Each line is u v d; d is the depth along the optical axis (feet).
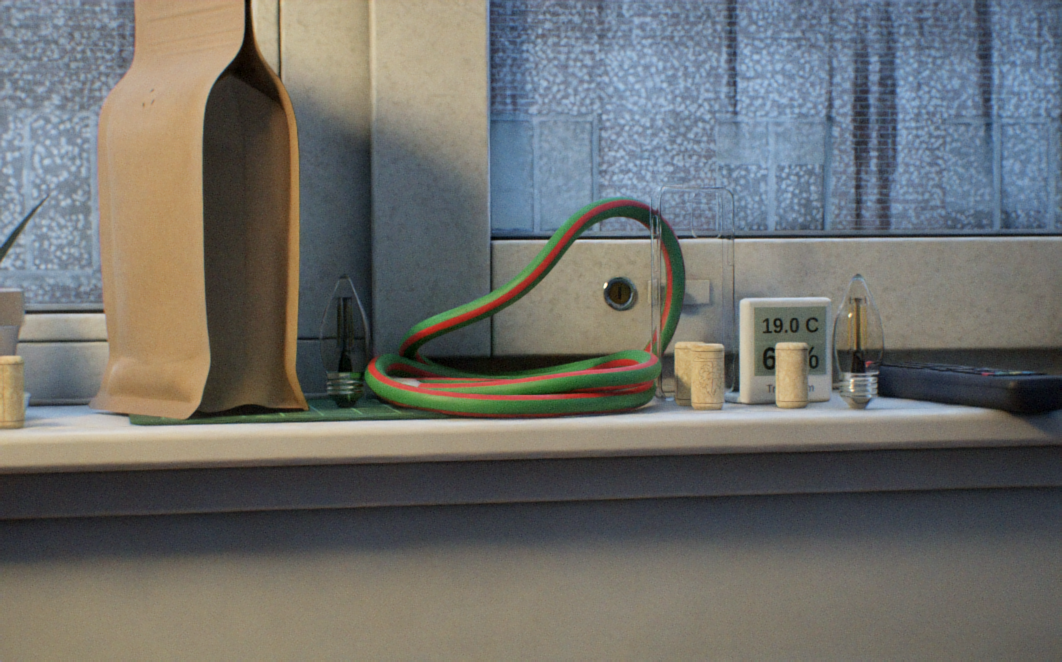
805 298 4.591
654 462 4.274
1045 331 5.140
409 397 4.225
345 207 4.831
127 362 4.371
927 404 4.527
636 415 4.257
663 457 4.278
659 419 4.191
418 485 4.173
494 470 4.204
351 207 4.834
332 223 4.826
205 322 4.149
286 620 4.168
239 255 4.220
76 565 4.078
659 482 4.278
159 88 4.289
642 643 4.326
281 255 4.288
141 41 4.506
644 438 4.172
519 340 4.864
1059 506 4.508
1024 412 4.350
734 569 4.361
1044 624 4.513
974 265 5.094
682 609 4.341
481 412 4.166
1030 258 5.123
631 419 4.182
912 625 4.449
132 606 4.103
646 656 4.329
